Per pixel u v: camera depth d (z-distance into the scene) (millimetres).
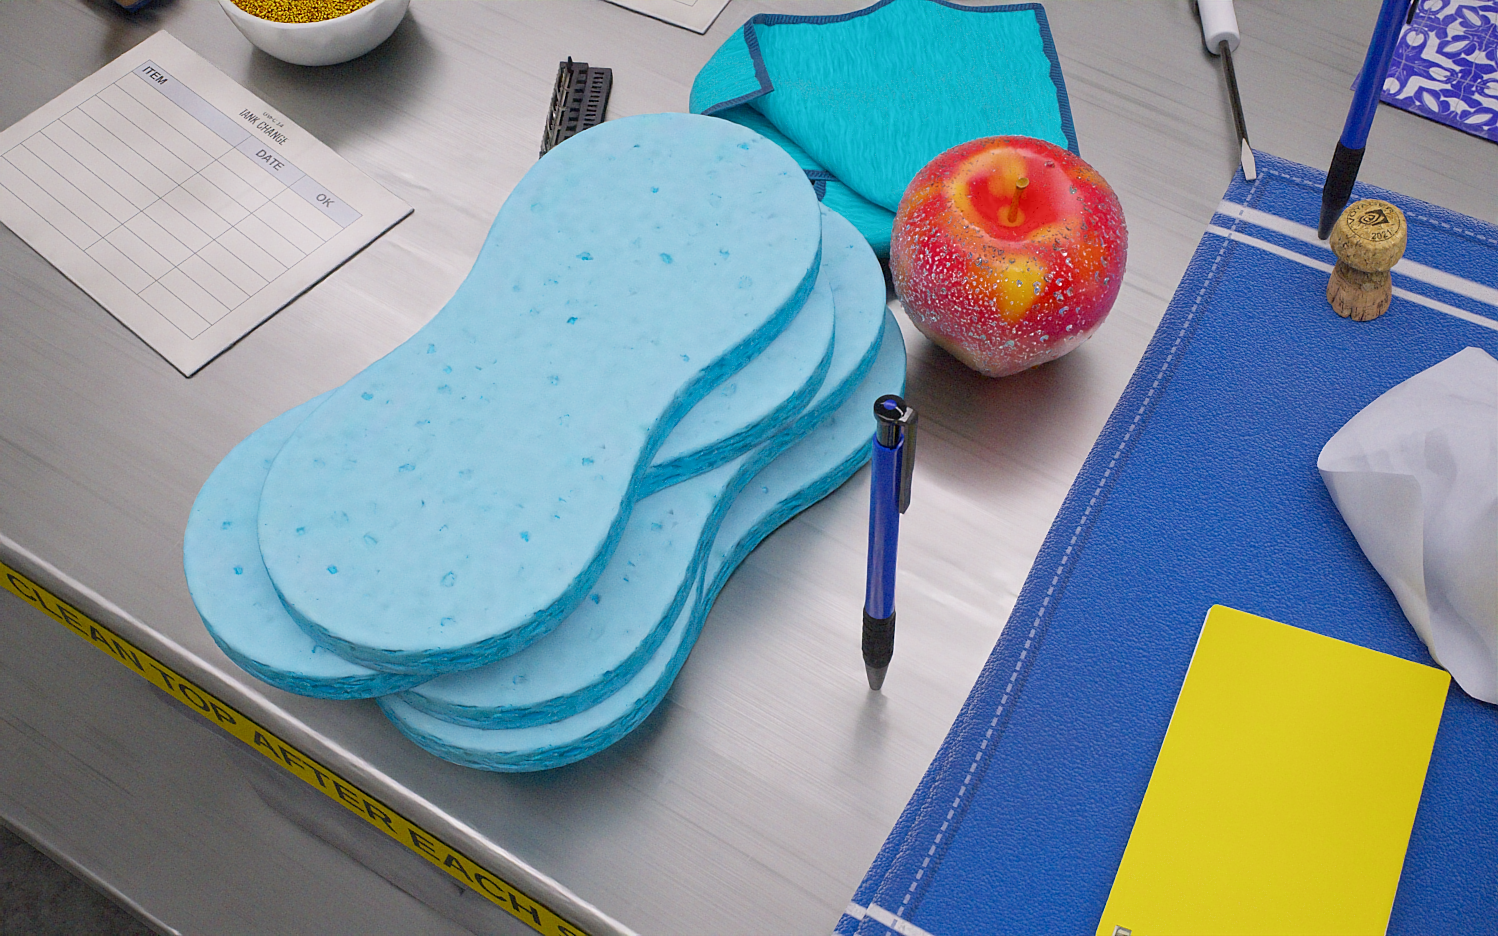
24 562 624
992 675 584
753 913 545
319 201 709
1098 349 661
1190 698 571
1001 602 603
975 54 737
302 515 537
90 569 619
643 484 567
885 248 669
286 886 1232
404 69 751
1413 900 540
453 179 716
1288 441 633
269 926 1216
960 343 621
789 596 606
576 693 539
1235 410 641
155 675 621
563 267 589
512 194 607
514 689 538
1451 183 702
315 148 725
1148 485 623
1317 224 687
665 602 553
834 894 548
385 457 548
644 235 595
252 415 654
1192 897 531
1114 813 557
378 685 531
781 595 606
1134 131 721
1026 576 608
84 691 1319
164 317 678
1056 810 558
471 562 527
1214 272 675
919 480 631
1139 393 645
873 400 632
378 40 741
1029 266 597
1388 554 581
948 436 641
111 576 617
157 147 727
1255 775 553
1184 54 745
